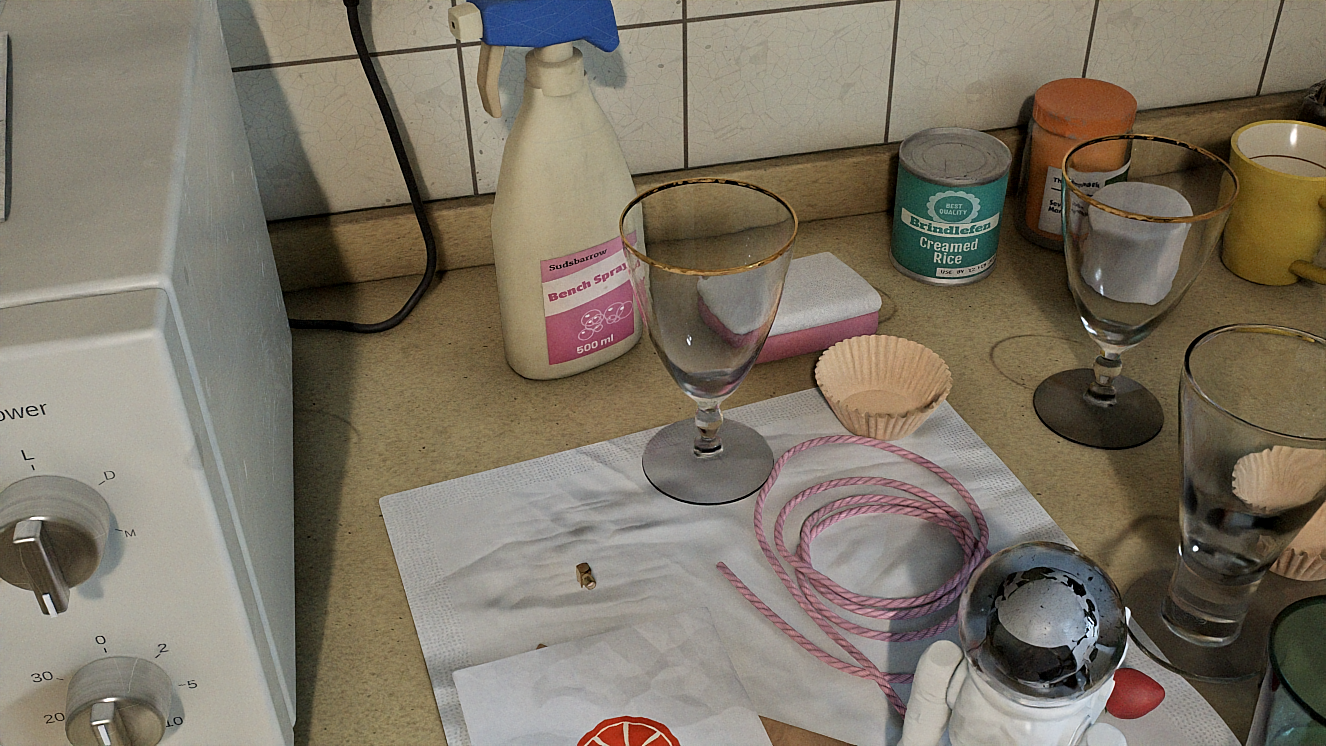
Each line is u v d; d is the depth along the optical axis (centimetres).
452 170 95.2
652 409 85.5
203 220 59.3
